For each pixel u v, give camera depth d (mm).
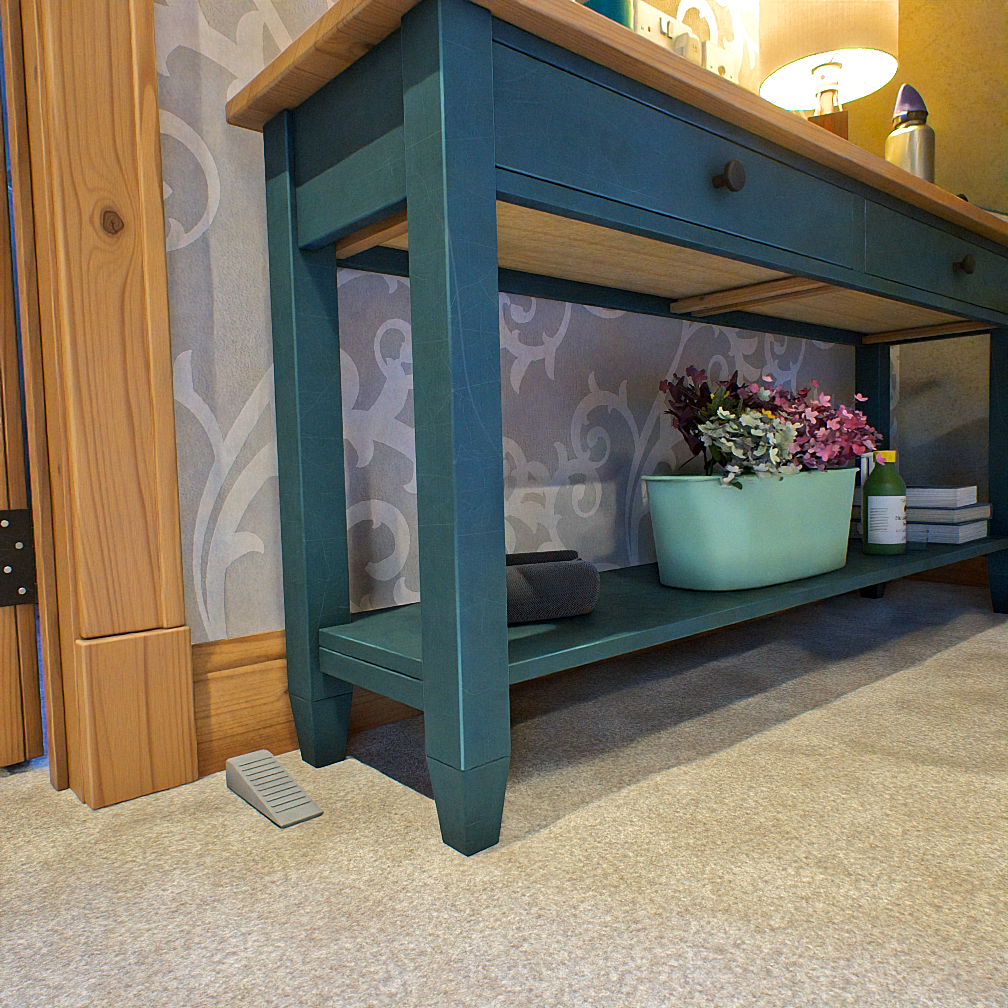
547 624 802
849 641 1315
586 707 1007
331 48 666
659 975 485
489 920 548
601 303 1116
